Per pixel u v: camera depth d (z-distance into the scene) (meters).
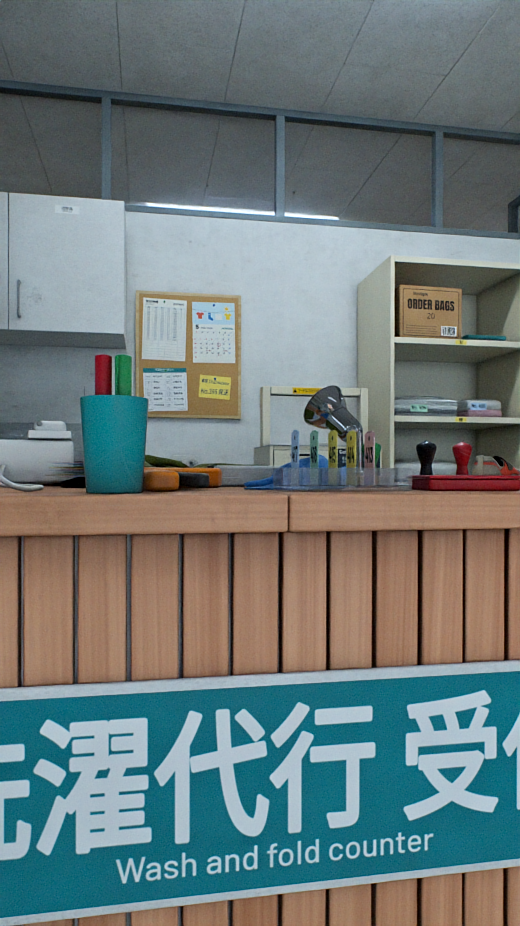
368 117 3.032
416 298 2.629
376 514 0.619
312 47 2.532
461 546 0.675
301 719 0.636
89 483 0.623
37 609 0.602
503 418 2.671
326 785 0.641
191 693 0.616
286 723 0.633
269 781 0.630
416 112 2.989
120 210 2.491
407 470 2.666
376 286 2.737
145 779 0.609
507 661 0.678
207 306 2.856
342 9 2.323
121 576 0.614
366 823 0.648
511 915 0.688
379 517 0.620
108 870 0.603
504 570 0.696
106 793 0.603
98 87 2.799
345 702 0.644
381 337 2.678
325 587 0.649
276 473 0.821
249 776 0.627
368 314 2.835
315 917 0.648
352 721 0.645
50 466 0.924
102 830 0.602
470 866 0.669
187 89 2.812
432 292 2.643
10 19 2.378
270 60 2.612
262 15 2.355
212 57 2.595
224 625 0.634
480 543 0.682
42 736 0.592
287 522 0.604
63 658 0.607
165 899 0.613
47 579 0.604
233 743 0.624
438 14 2.349
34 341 2.645
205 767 0.619
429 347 2.686
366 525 0.617
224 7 2.315
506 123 3.083
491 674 0.672
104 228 2.480
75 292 2.462
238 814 0.625
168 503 0.584
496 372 2.908
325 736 0.640
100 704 0.601
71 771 0.597
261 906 0.640
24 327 2.430
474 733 0.669
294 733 0.635
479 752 0.670
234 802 0.624
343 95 2.855
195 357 2.847
